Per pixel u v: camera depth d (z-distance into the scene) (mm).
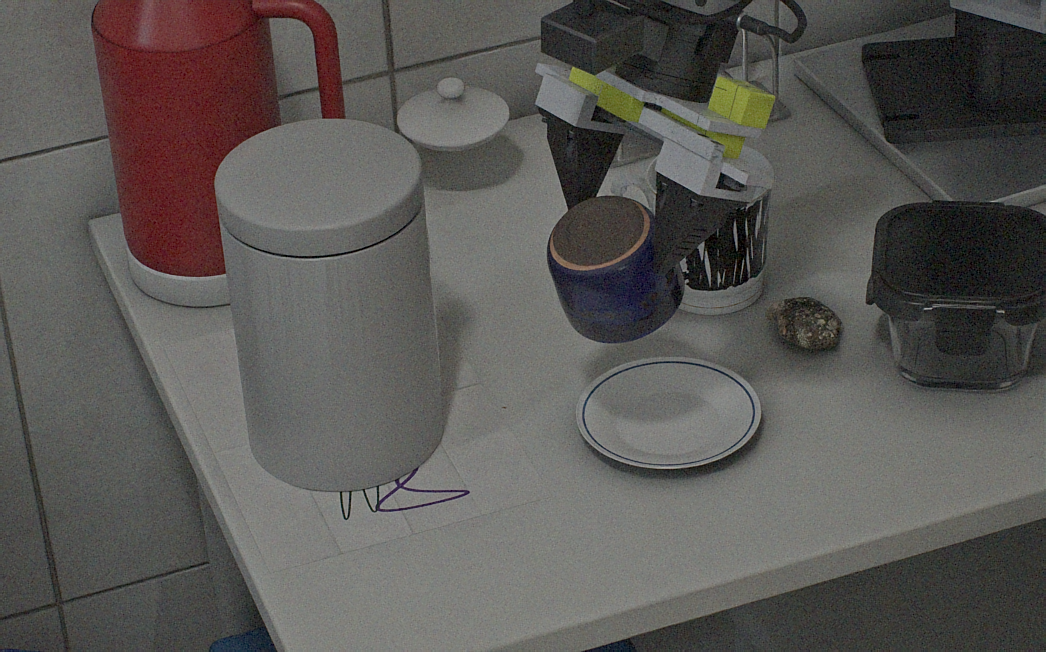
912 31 2167
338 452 1749
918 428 1792
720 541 1712
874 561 1719
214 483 1782
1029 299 1759
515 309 1920
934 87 2079
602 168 1726
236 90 1855
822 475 1759
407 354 1733
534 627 1658
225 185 1695
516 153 2080
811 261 1948
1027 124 2034
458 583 1693
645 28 1619
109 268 1987
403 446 1764
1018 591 2111
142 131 1864
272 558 1720
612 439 1784
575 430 1808
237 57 1844
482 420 1821
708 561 1698
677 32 1639
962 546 2156
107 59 1849
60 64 1975
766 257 1955
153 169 1879
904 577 2131
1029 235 1817
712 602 1689
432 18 2061
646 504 1744
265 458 1780
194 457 1814
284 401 1736
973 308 1758
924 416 1802
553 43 1601
